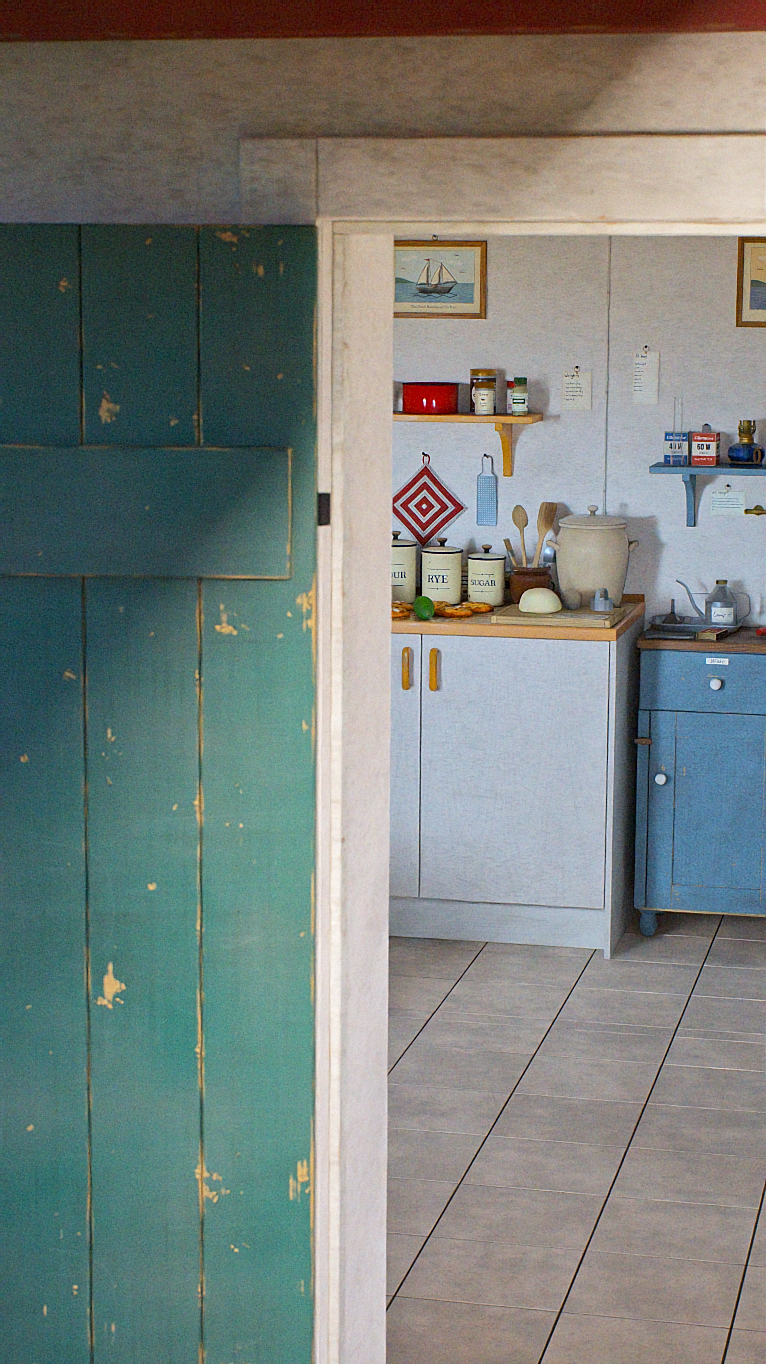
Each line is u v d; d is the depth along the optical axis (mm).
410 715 7000
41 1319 2308
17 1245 2298
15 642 2215
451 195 2153
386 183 2164
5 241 2163
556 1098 5797
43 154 2249
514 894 7009
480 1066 6027
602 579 7153
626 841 7223
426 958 6979
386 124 2179
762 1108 5737
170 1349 2306
